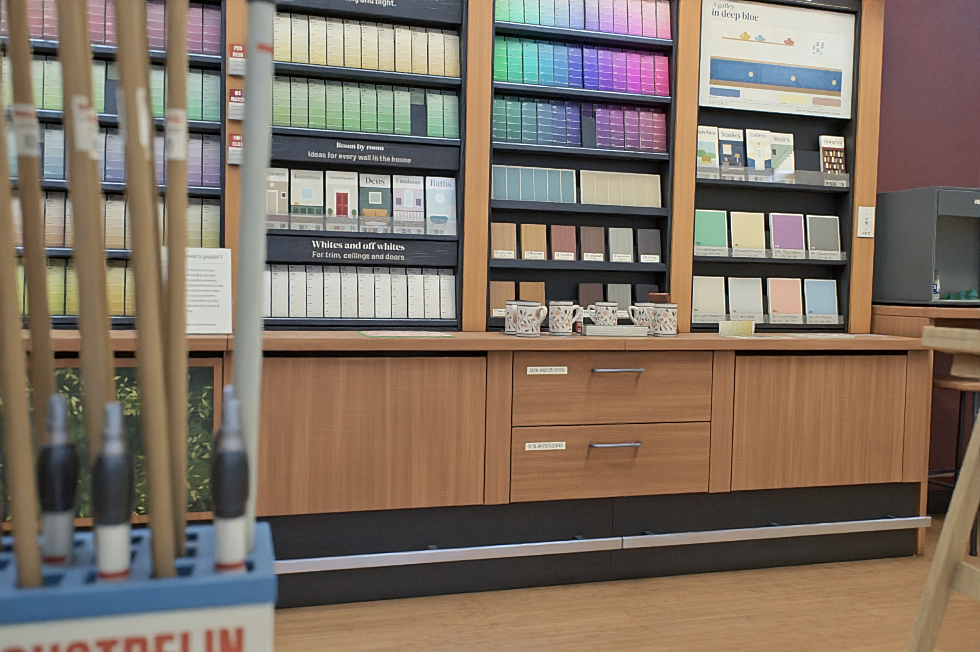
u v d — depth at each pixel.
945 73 3.700
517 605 2.604
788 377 2.951
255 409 1.010
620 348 2.736
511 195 3.008
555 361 2.707
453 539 2.675
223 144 2.693
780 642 2.375
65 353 2.773
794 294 3.347
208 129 2.697
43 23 2.565
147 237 0.904
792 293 3.345
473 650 2.279
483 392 2.646
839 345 2.968
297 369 2.484
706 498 2.920
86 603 0.877
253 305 1.001
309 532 2.549
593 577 2.817
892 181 3.652
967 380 3.390
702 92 3.171
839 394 3.013
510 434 2.679
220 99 2.719
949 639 2.422
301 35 2.779
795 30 3.267
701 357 2.852
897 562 3.100
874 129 3.353
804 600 2.700
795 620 2.535
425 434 2.601
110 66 2.655
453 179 2.956
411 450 2.591
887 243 3.396
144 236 0.902
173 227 1.000
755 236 3.294
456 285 2.954
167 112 1.004
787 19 3.255
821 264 3.356
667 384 2.822
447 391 2.613
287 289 2.808
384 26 2.884
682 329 3.163
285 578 2.536
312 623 2.436
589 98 3.062
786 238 3.318
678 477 2.851
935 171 3.712
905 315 3.248
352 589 2.594
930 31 3.667
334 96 2.821
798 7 3.266
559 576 2.783
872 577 2.931
